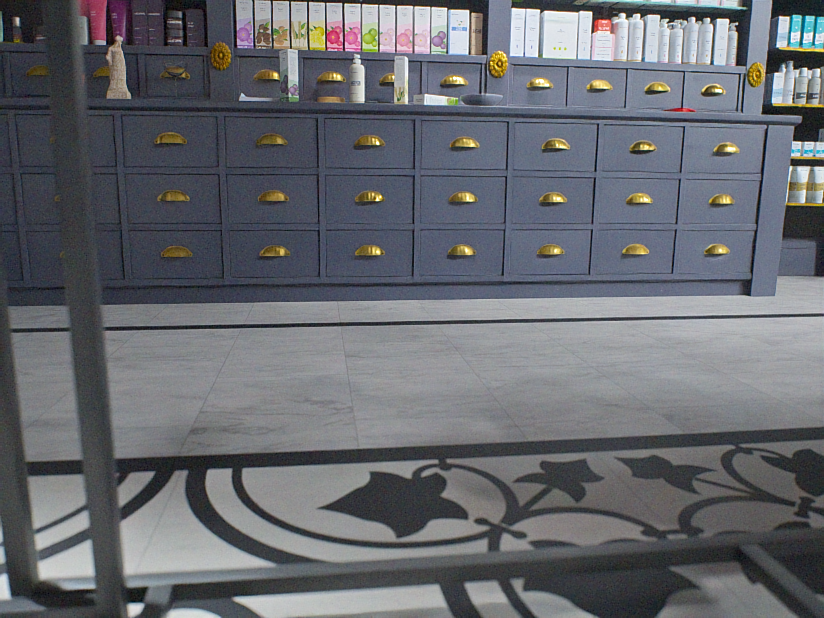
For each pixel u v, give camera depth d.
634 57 2.898
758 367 1.804
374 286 2.712
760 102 2.968
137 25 2.616
